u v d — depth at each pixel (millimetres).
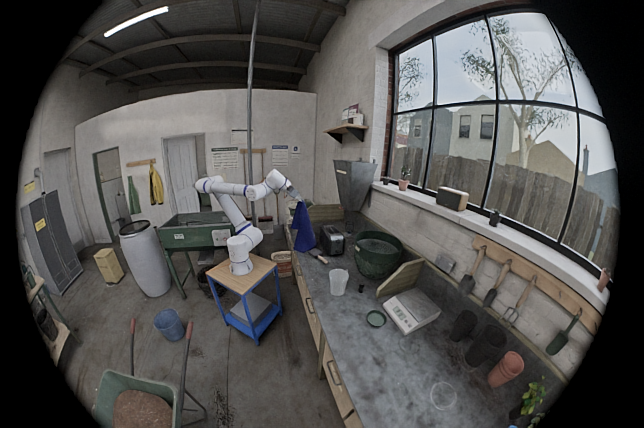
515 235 530
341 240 1365
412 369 543
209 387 902
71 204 1639
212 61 2838
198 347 1223
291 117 2947
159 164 2479
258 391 971
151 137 2259
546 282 314
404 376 519
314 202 3598
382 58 1242
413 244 1122
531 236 502
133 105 1894
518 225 575
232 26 1860
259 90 2608
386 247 1209
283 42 2311
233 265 1284
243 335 1459
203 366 1063
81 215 1889
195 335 1335
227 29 1912
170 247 1515
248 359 1230
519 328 392
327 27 2004
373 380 522
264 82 4290
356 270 1236
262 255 2854
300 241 1455
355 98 1679
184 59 2515
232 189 1150
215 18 1544
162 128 2285
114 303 1285
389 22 924
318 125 2996
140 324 1212
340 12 1468
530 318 354
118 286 1560
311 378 1127
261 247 3095
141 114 2029
